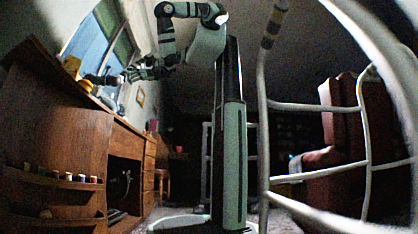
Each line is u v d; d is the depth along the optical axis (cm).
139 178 102.9
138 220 86.1
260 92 41.4
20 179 12.1
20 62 15.4
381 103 58.8
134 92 188.3
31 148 20.9
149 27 202.7
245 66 319.3
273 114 462.2
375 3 99.1
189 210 157.3
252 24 212.3
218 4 66.0
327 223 9.1
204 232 51.9
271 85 388.1
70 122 39.3
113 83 70.4
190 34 235.8
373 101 60.5
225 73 79.5
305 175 38.5
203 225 60.5
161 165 213.3
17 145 15.1
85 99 45.6
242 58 294.8
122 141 77.6
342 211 48.8
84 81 43.7
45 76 26.8
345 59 249.2
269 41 33.9
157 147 221.8
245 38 242.9
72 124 40.1
